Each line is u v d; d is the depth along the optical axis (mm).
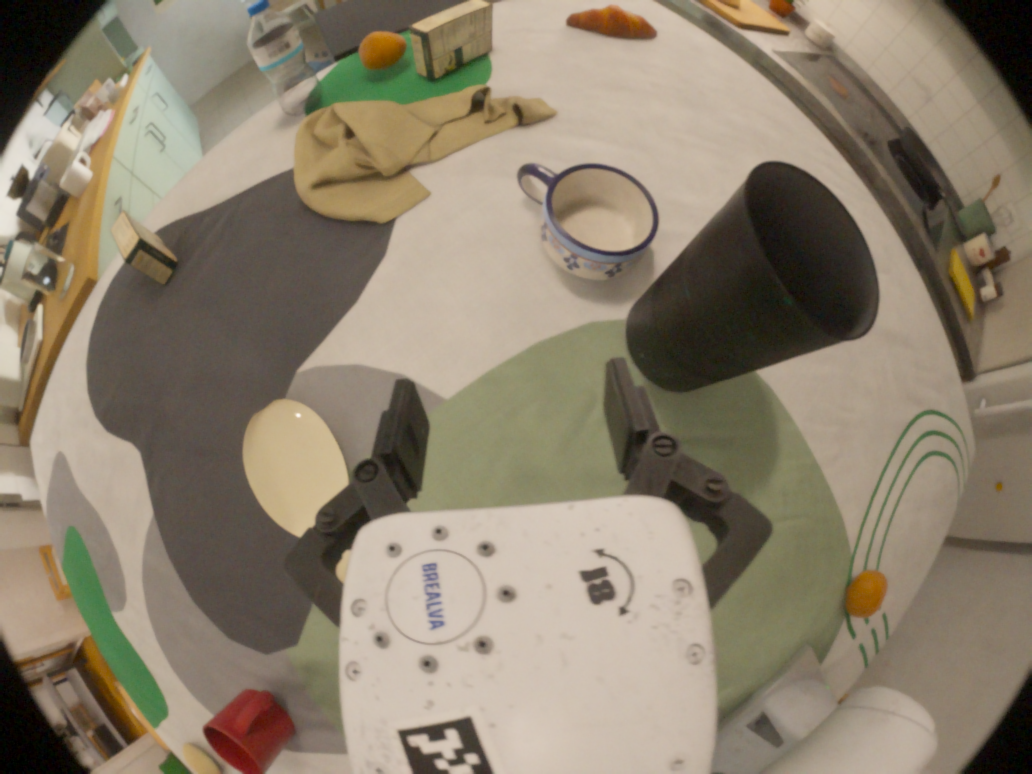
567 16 403
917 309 377
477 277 333
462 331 327
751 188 170
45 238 302
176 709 235
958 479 350
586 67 381
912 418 351
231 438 302
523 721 61
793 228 190
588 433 322
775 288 138
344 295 325
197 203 330
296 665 276
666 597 81
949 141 337
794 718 229
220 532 289
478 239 338
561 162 355
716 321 191
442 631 78
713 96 392
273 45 216
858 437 339
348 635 79
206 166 337
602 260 289
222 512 292
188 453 296
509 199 345
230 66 1323
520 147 355
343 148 312
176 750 208
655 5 433
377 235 334
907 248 471
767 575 315
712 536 317
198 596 275
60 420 273
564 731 58
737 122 387
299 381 313
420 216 338
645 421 127
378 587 88
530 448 318
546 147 356
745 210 137
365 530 102
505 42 383
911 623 540
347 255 330
